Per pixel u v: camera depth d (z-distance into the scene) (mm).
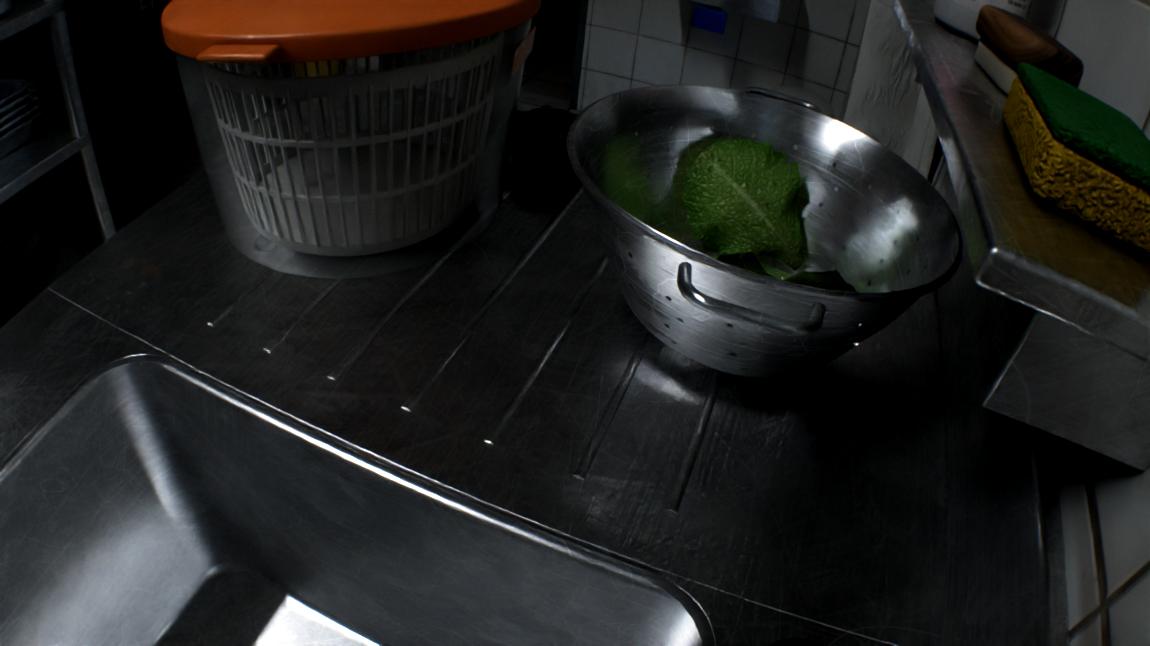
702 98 508
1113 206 174
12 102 1265
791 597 330
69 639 408
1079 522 235
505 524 355
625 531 357
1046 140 183
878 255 464
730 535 358
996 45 291
